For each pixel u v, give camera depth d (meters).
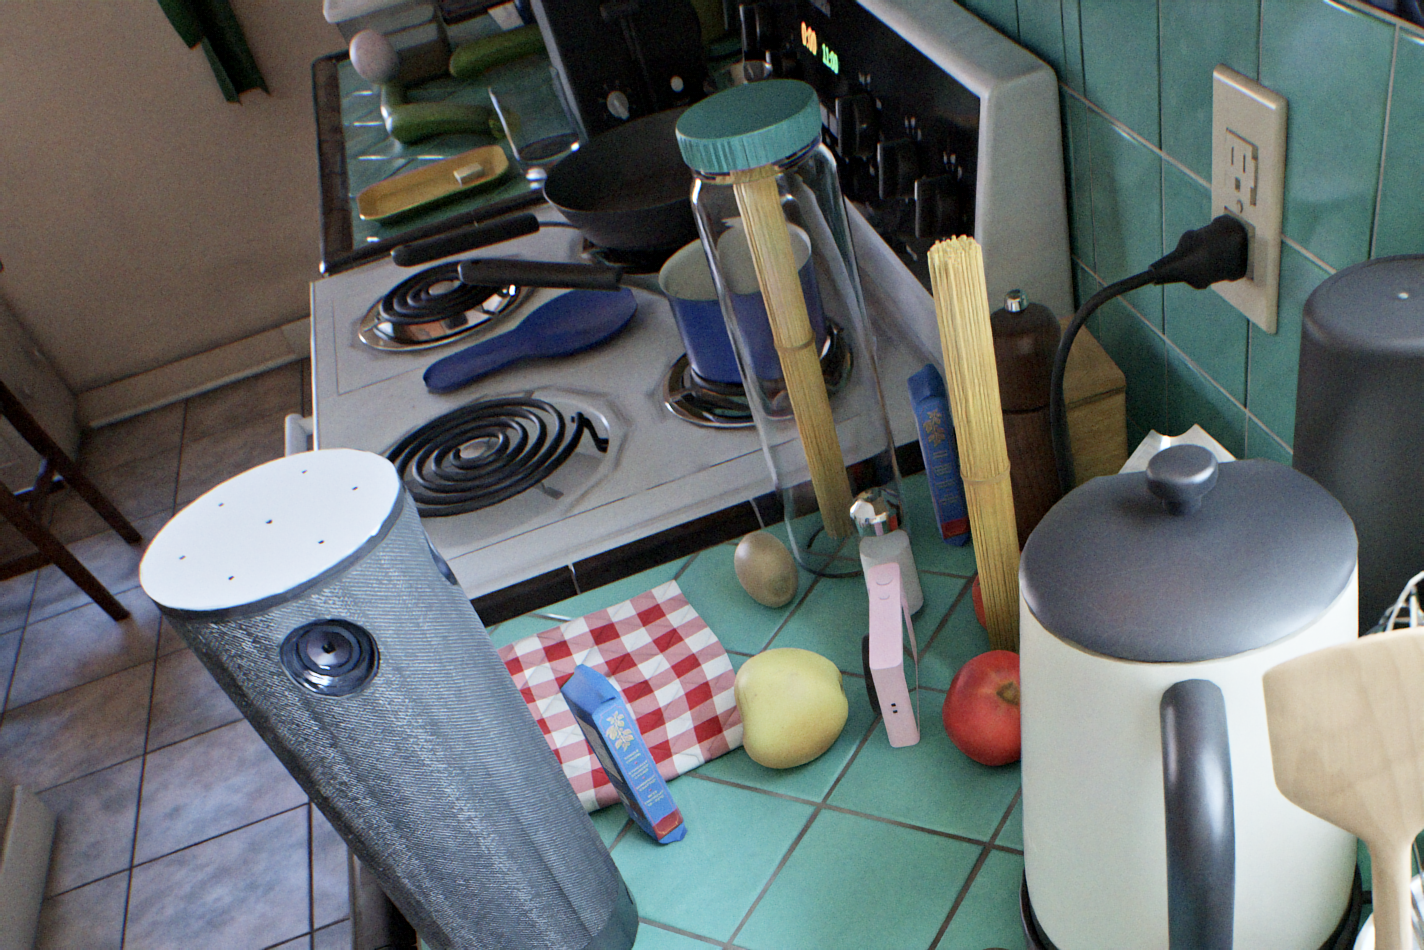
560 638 0.864
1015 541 0.692
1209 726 0.412
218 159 3.195
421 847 0.560
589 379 1.131
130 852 2.307
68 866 2.314
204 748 2.468
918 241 0.987
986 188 0.847
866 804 0.724
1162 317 0.805
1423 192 0.524
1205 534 0.445
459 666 0.524
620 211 1.186
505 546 0.979
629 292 1.185
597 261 1.283
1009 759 0.699
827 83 1.113
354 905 0.743
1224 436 0.782
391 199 1.502
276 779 2.363
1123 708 0.447
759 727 0.708
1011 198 0.856
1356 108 0.546
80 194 3.155
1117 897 0.520
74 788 2.465
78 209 3.175
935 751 0.741
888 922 0.665
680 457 1.015
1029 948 0.614
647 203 1.305
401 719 0.511
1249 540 0.440
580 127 1.560
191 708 2.565
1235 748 0.451
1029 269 0.896
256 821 2.298
